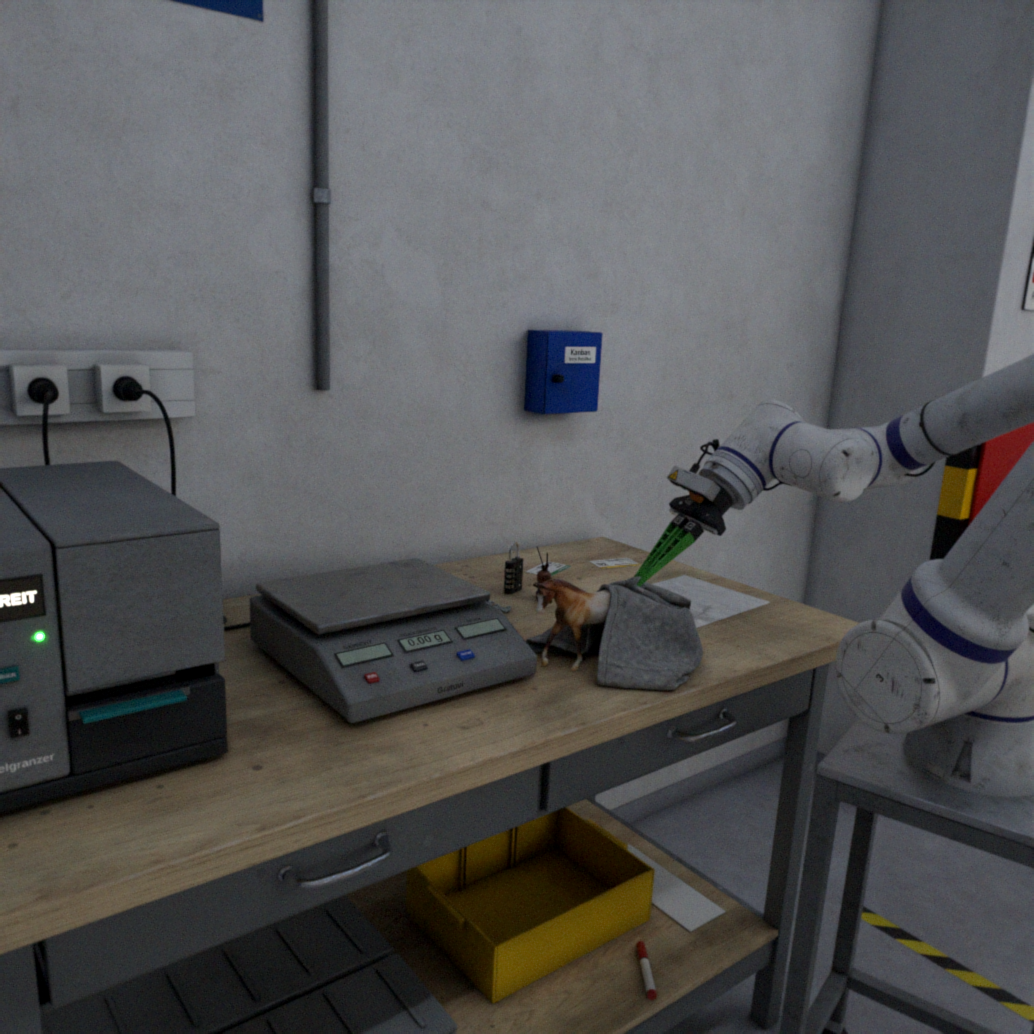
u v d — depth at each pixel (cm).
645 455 230.7
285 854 98.0
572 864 198.9
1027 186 230.0
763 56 224.8
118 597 97.5
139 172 144.5
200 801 100.7
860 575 273.8
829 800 138.6
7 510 103.9
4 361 133.6
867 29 247.0
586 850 196.0
